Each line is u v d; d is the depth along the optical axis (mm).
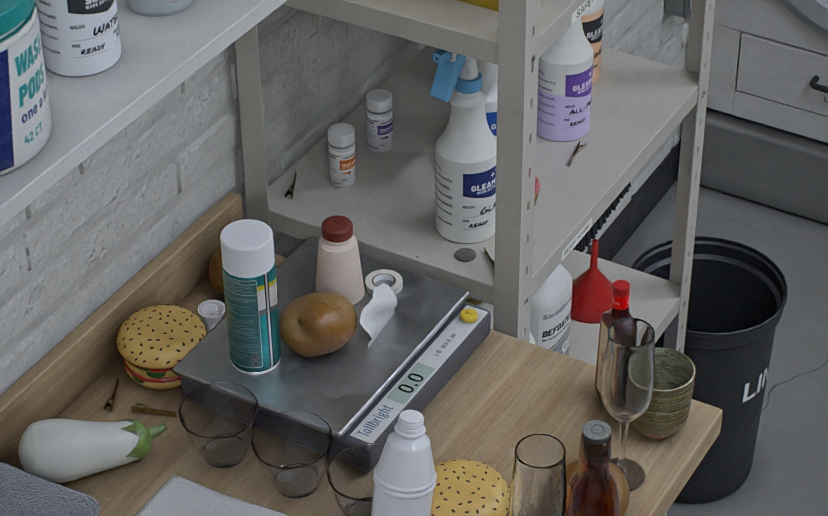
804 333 3877
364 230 2579
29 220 2236
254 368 2301
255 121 2538
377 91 2699
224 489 2239
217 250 2511
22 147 1838
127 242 2436
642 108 2814
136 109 1951
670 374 2308
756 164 4182
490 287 2482
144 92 1958
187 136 2484
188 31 2056
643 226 4181
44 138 1870
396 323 2384
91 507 2124
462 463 2170
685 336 3238
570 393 2368
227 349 2348
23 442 2208
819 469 3554
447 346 2365
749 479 3537
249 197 2622
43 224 2256
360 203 2629
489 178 2499
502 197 2386
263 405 2268
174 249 2483
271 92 2640
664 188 4261
